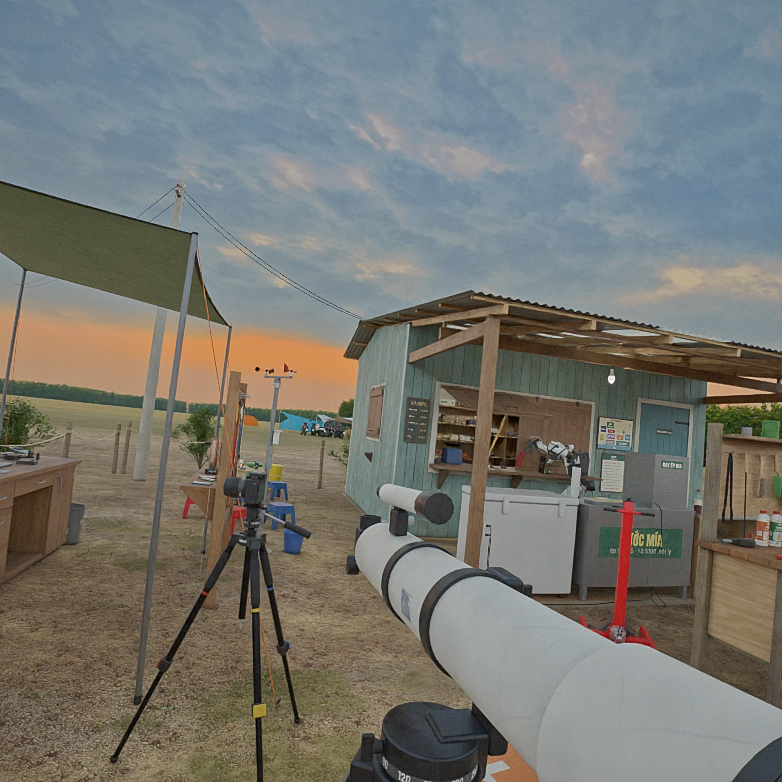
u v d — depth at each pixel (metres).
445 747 0.547
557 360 6.867
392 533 0.775
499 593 0.448
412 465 6.250
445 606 0.478
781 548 2.856
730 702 0.224
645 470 4.645
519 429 6.632
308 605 3.500
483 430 3.918
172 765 1.729
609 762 0.230
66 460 4.016
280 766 1.799
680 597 4.505
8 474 3.025
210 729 1.971
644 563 4.375
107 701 2.064
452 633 0.440
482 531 3.885
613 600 4.283
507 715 0.331
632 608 4.095
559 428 6.792
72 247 2.808
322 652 2.791
